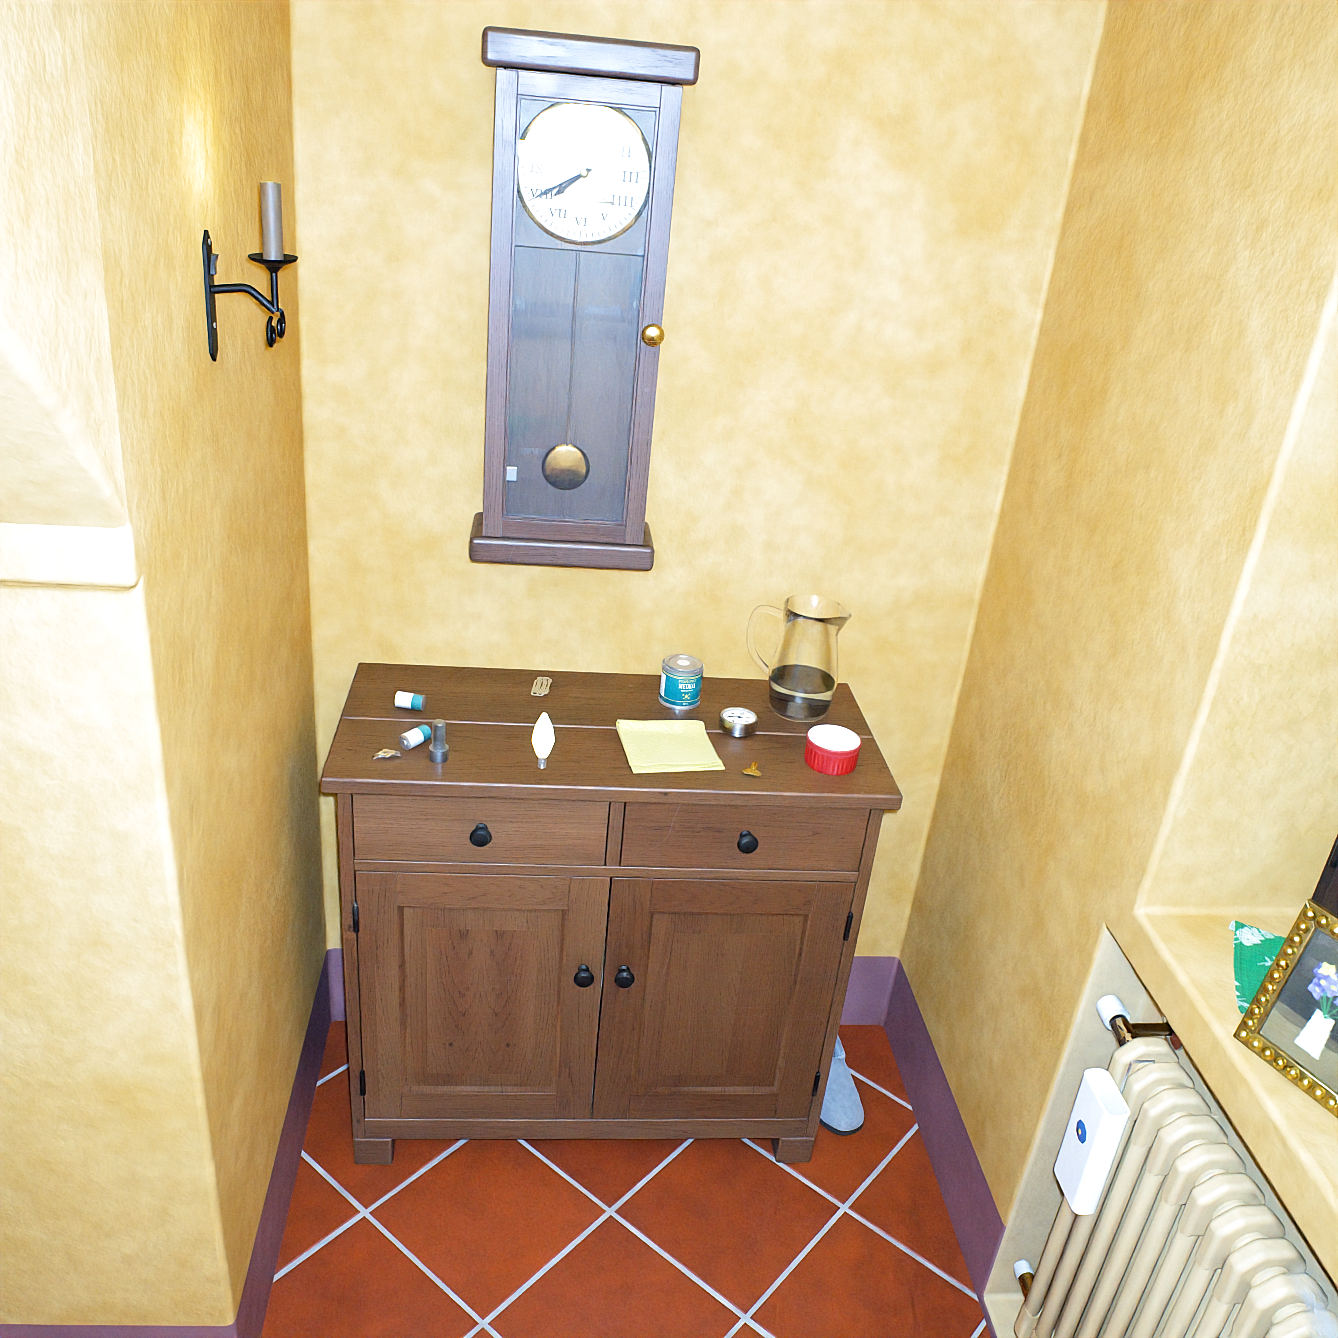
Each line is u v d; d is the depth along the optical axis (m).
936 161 1.824
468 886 1.895
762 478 2.031
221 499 1.434
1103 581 1.700
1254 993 1.432
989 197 1.855
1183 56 1.521
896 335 1.941
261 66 1.509
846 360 1.952
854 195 1.836
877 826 1.915
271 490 1.709
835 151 1.805
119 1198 1.518
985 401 2.005
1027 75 1.778
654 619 2.132
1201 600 1.446
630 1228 2.092
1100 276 1.741
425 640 2.109
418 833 1.842
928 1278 2.049
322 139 1.732
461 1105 2.108
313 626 2.075
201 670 1.380
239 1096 1.651
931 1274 2.057
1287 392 1.289
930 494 2.072
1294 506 1.322
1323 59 1.236
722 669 2.189
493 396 1.793
